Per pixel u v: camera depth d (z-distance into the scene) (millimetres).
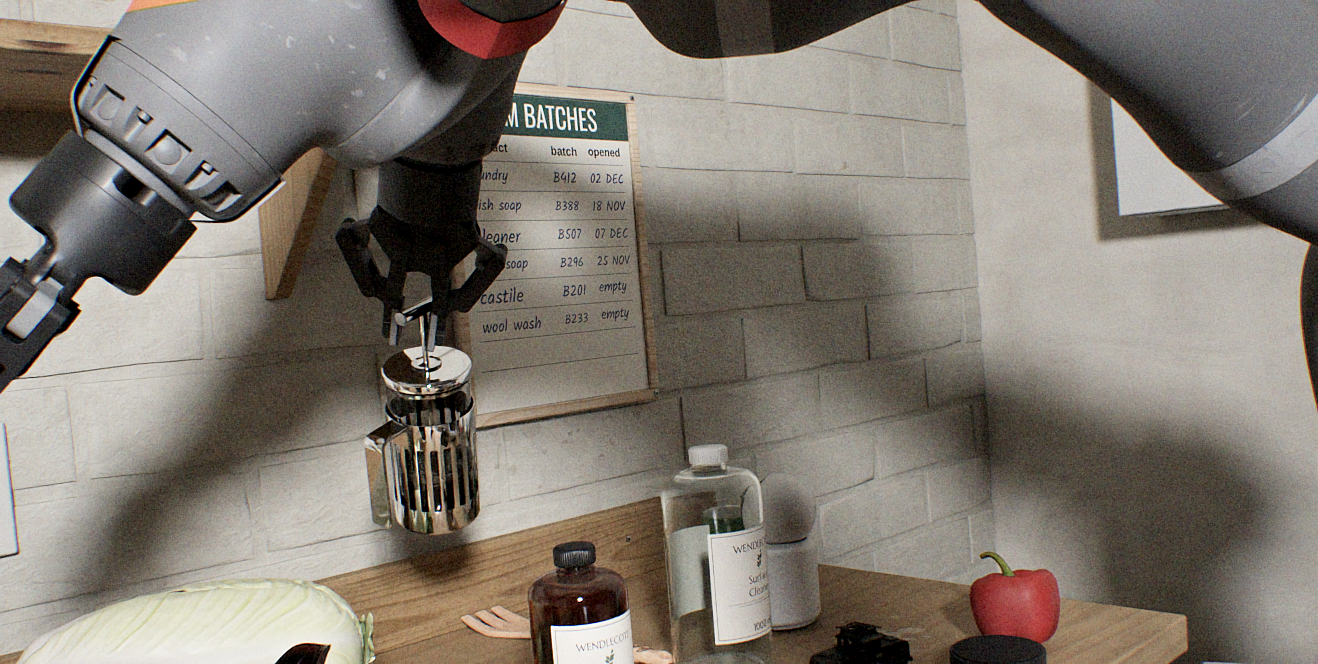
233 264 1094
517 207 1314
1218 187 736
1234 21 625
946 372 1961
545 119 1347
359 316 1182
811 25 692
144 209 520
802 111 1711
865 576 1315
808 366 1695
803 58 1711
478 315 1272
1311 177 694
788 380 1662
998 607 993
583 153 1386
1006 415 2025
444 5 492
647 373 1450
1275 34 644
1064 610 1113
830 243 1749
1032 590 986
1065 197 1906
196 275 1064
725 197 1579
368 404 1186
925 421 1909
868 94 1825
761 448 1621
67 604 980
